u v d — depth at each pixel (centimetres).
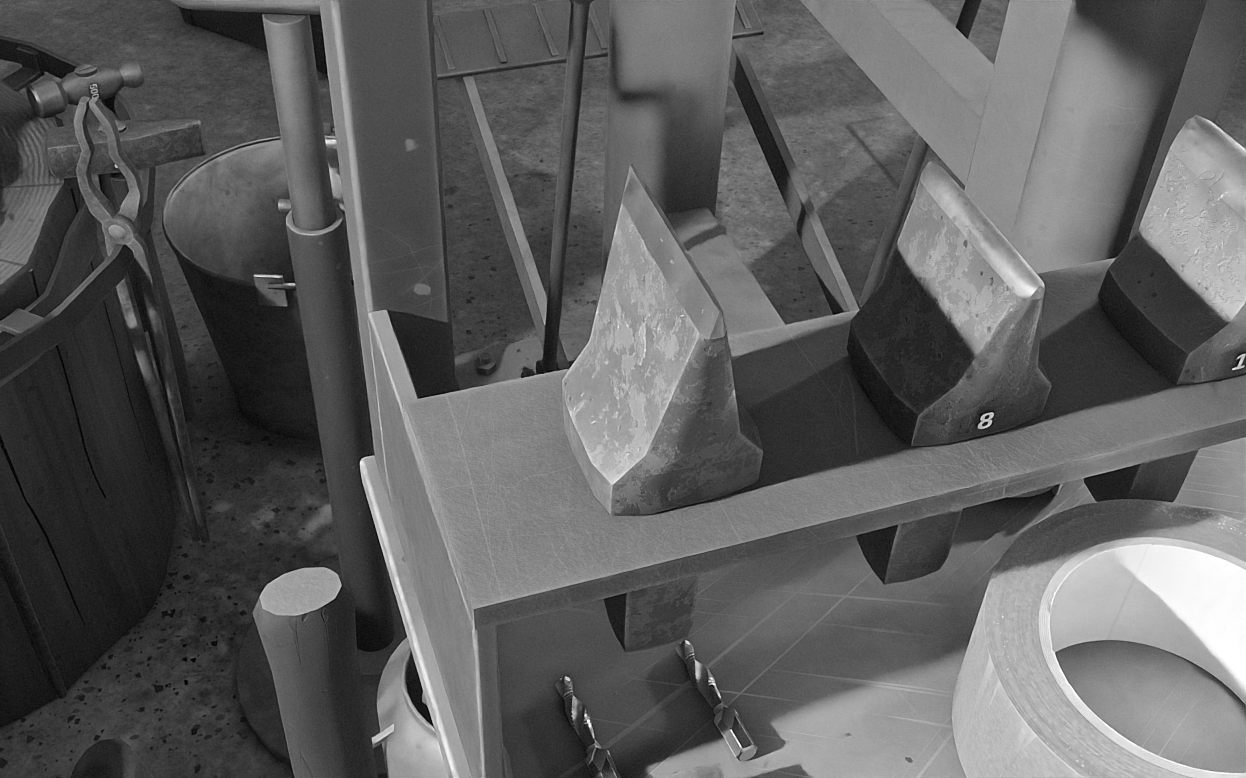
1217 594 41.8
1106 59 60.4
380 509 47.0
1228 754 41.5
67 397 127.2
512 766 40.2
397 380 38.8
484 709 35.2
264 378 160.6
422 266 40.5
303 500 161.5
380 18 35.0
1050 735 36.3
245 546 156.2
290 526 158.6
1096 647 44.2
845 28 101.3
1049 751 36.1
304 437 168.3
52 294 121.2
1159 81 60.7
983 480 35.9
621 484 33.6
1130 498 43.7
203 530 146.0
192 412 150.2
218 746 137.6
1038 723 36.6
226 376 176.0
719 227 147.5
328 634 63.6
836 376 38.6
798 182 159.3
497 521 34.2
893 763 40.8
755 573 45.7
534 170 211.8
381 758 135.7
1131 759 35.9
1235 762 41.3
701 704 42.0
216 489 162.1
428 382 43.5
